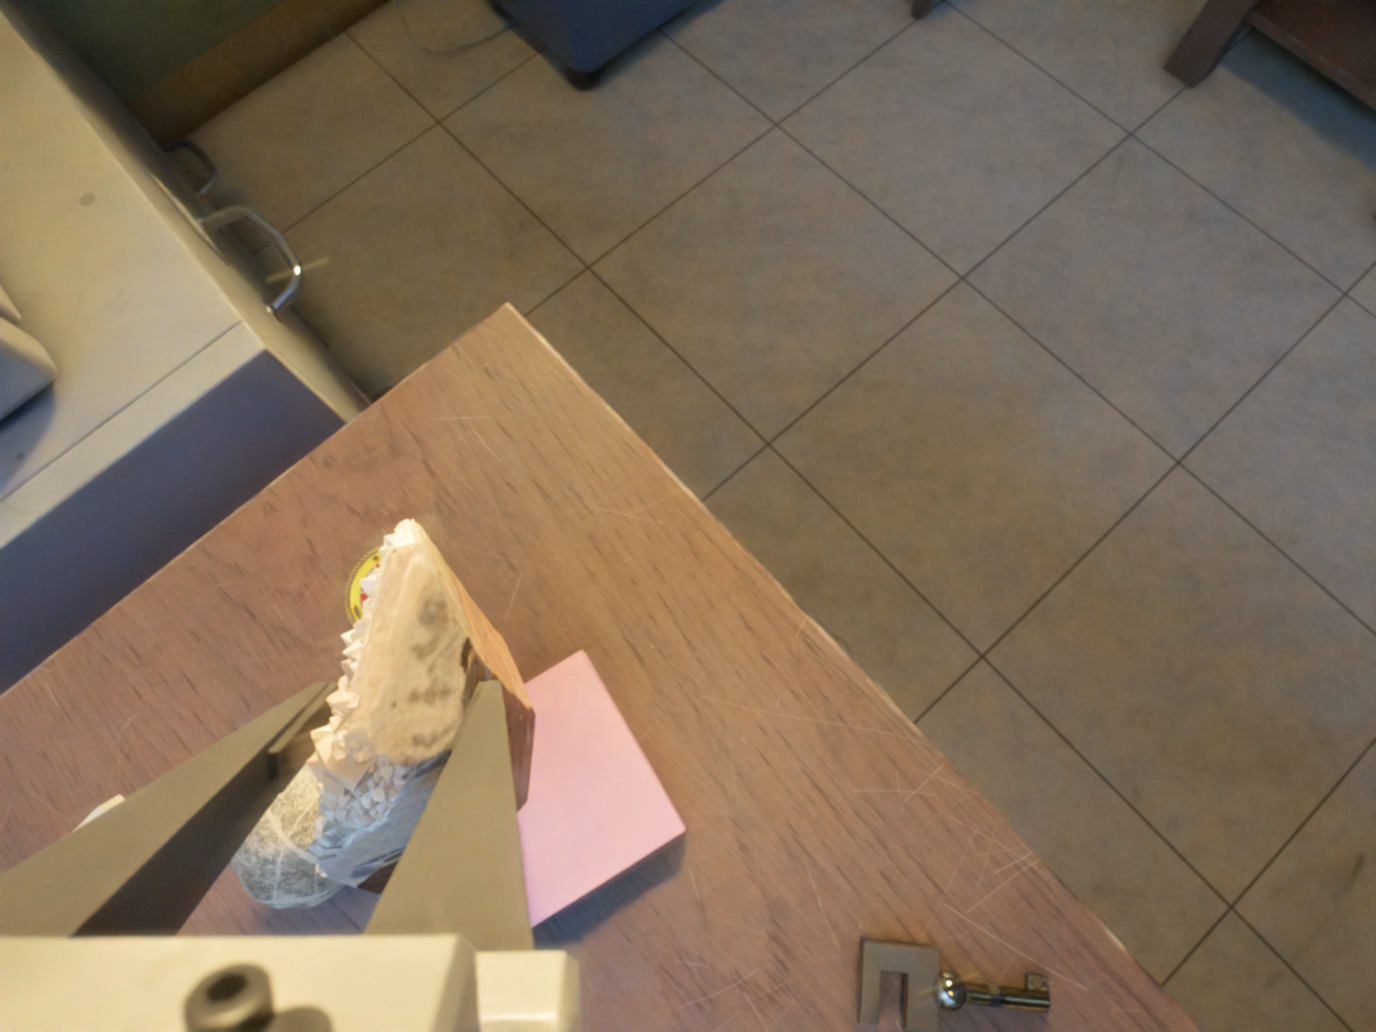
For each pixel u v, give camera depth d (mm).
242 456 431
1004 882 279
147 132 1199
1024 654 1010
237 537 335
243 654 320
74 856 110
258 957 65
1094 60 1282
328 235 1263
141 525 416
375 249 1250
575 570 322
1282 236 1166
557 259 1224
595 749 291
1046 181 1217
